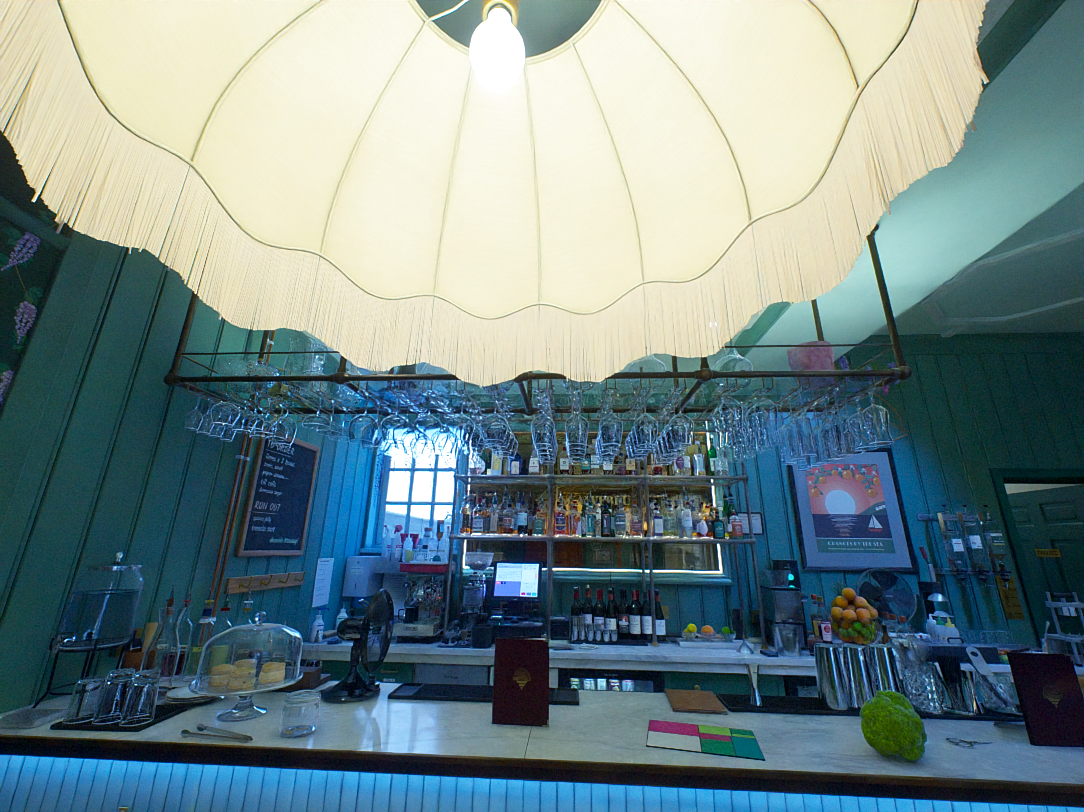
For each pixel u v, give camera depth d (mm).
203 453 2095
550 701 1496
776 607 2940
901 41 354
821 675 1500
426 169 748
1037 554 4105
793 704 1500
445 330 758
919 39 328
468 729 1281
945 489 3500
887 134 382
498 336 776
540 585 3250
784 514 3524
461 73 696
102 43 397
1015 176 1575
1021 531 4254
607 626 3091
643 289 722
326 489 3142
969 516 3373
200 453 2078
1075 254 2727
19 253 1400
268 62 567
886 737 1133
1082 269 2868
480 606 3081
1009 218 1772
